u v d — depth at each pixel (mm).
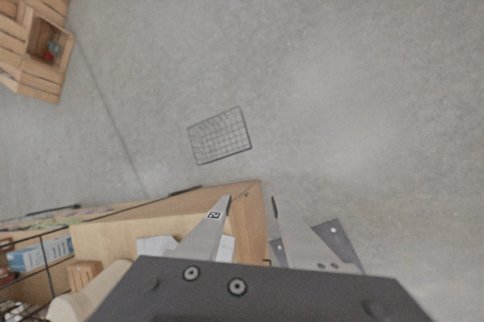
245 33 1052
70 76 1552
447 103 804
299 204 1050
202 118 1193
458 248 841
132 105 1369
